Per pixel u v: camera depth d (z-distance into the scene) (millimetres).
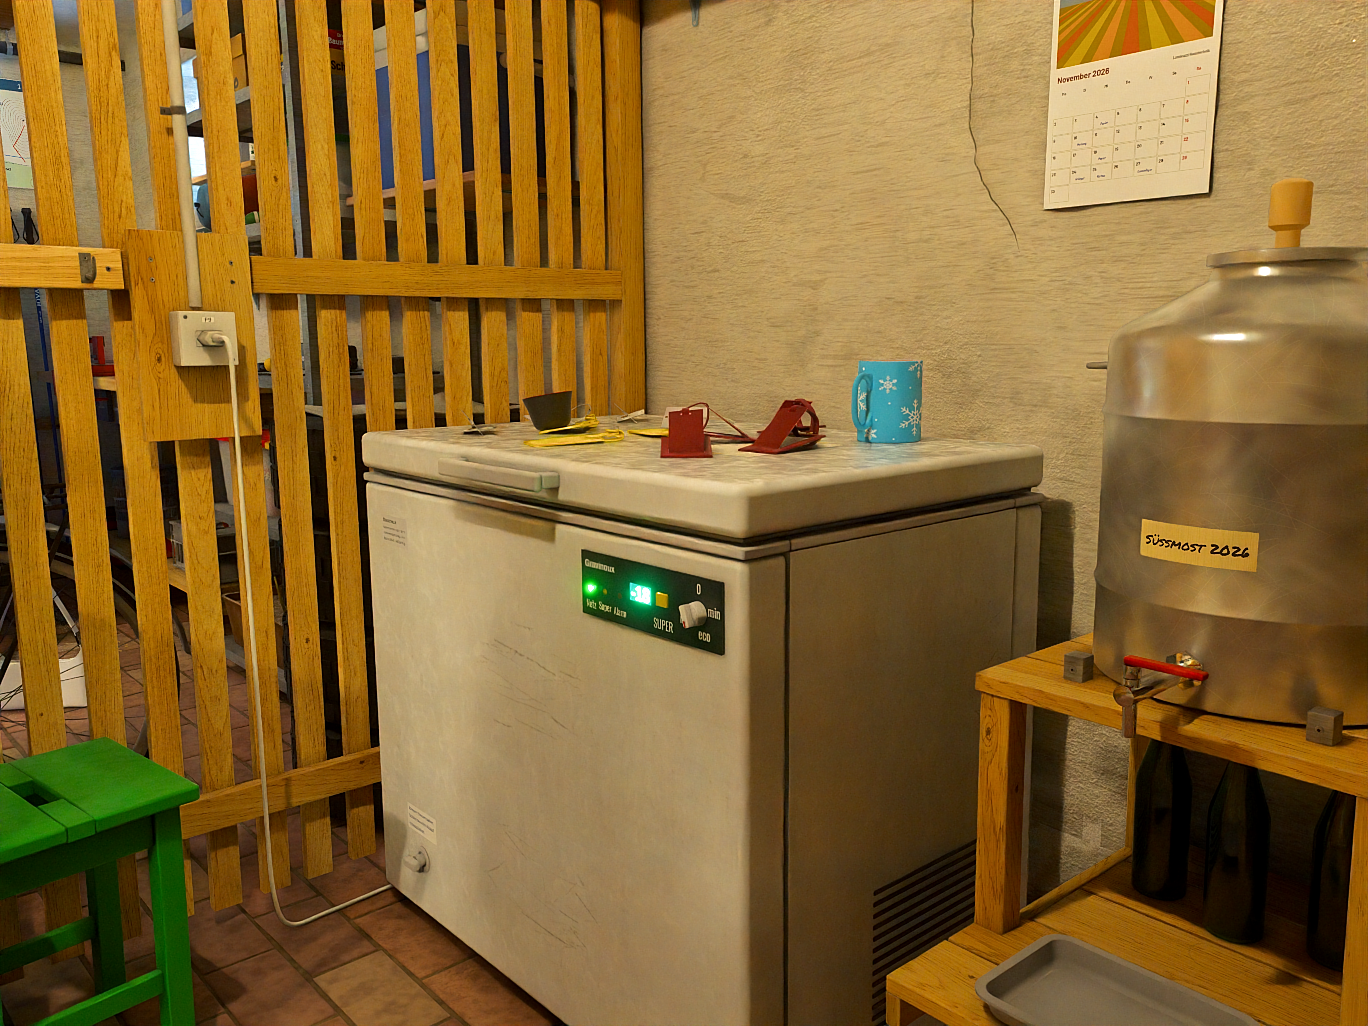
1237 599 1145
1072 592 1703
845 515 1328
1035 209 1673
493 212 2151
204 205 3118
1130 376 1224
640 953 1453
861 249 1939
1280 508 1115
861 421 1673
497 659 1648
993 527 1536
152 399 1747
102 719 1795
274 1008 1727
